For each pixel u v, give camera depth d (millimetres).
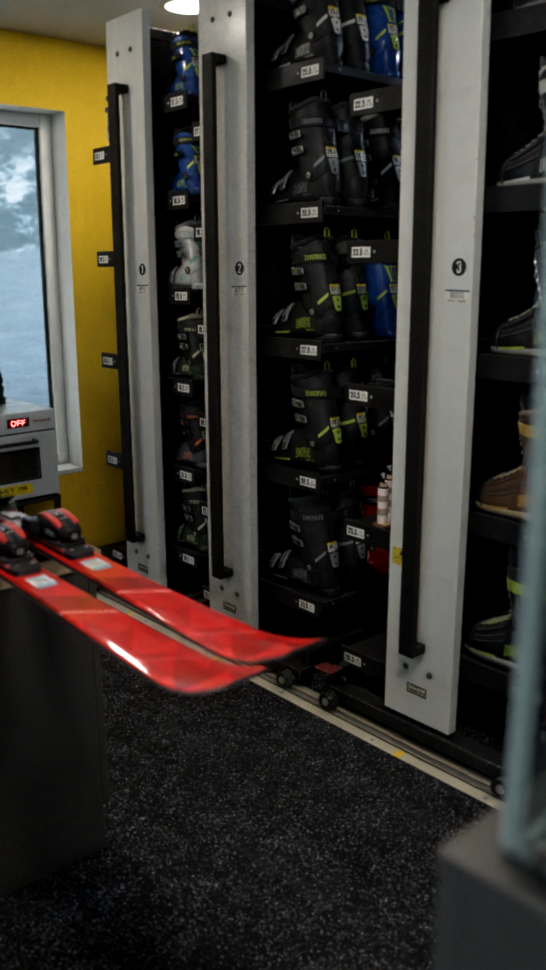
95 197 4134
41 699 1926
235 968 1746
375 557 3215
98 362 4315
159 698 2895
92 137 4064
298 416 2892
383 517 2712
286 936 1835
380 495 2697
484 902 491
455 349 2242
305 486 2885
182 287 3214
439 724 2502
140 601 1476
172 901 1941
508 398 2594
